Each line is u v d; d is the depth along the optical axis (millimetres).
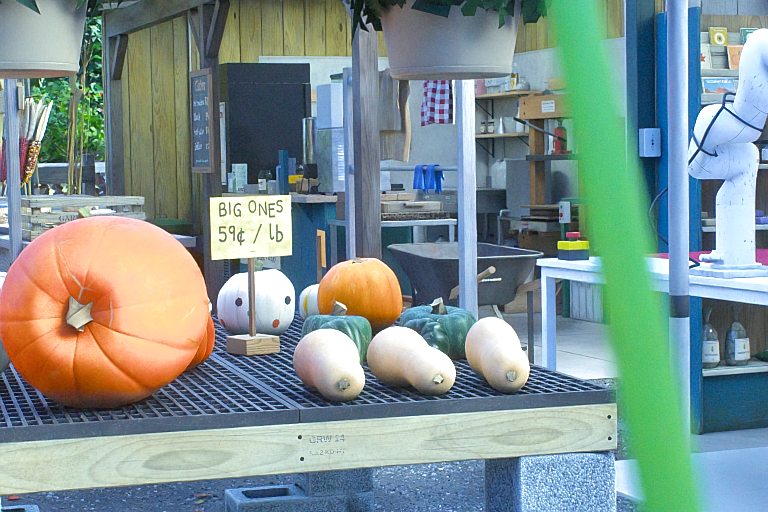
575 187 12661
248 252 3640
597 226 144
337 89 10209
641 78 6690
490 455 2914
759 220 6649
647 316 137
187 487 5670
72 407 2912
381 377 3053
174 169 13013
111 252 2796
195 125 10373
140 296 2778
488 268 7978
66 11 2619
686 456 131
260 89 11965
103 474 2716
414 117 13801
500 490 3095
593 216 145
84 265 2767
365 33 7716
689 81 6479
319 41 13439
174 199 13025
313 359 2949
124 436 2723
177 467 2751
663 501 133
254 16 13210
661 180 6700
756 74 3742
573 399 2957
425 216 9819
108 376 2758
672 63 3172
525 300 11831
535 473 2945
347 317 3438
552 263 4611
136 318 2763
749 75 3743
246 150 11946
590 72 148
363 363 3446
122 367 2762
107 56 12694
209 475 2768
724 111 3806
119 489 5658
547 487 2953
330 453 2827
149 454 2736
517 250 9041
